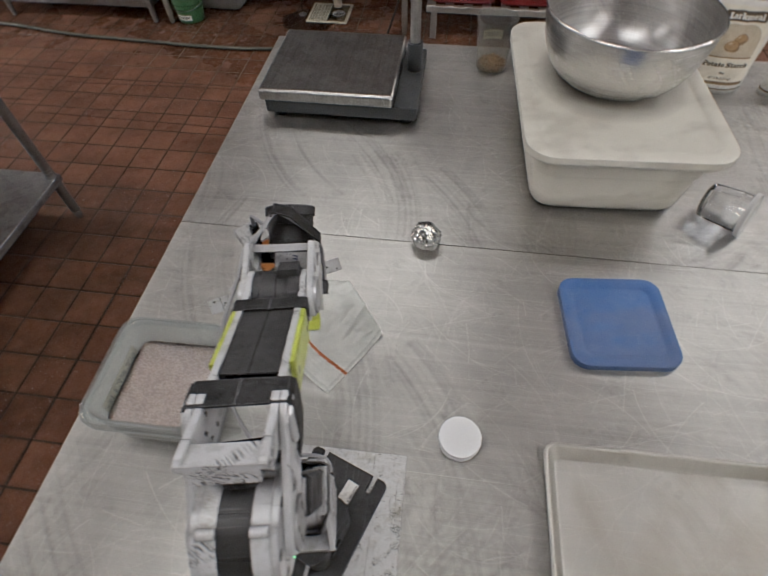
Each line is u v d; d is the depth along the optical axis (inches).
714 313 36.90
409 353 35.22
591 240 41.39
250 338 17.60
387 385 33.77
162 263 40.52
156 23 139.97
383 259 40.46
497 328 36.37
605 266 39.71
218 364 16.25
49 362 75.56
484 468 30.37
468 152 48.47
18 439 68.42
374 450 31.12
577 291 37.66
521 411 32.53
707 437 31.33
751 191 44.66
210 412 15.13
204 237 42.18
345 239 41.83
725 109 52.13
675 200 41.71
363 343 35.68
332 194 45.16
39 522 28.87
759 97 53.35
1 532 61.39
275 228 23.81
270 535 13.68
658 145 37.75
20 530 28.63
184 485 30.01
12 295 83.28
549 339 35.75
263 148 49.27
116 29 138.18
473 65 57.96
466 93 54.54
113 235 91.22
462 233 42.06
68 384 73.31
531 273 39.39
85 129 110.70
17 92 119.95
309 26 137.73
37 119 113.21
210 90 119.36
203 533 13.49
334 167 47.40
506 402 32.92
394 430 31.88
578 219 42.86
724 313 36.89
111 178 100.70
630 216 42.99
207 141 107.53
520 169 46.87
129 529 28.58
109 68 125.95
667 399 32.89
